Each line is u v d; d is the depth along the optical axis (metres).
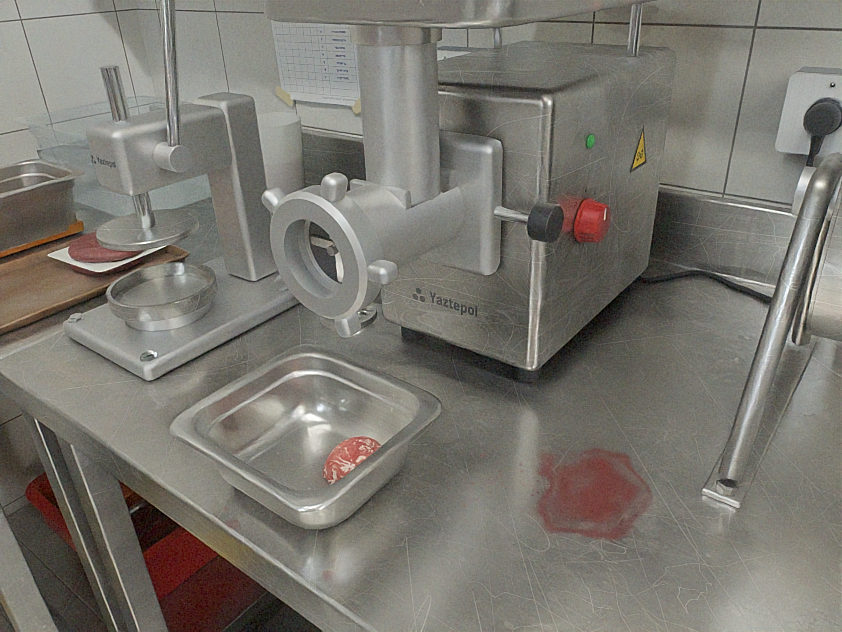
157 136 0.695
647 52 0.693
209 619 1.256
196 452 0.602
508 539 0.501
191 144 0.729
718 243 0.866
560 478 0.557
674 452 0.580
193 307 0.754
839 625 0.430
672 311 0.802
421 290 0.694
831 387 0.656
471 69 0.635
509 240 0.600
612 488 0.543
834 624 0.430
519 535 0.504
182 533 1.248
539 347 0.639
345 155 1.216
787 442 0.587
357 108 1.185
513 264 0.608
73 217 1.089
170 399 0.677
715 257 0.876
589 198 0.627
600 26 0.877
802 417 0.617
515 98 0.542
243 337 0.782
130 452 0.606
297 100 1.278
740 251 0.853
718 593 0.454
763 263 0.842
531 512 0.525
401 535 0.508
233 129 0.769
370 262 0.476
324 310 0.517
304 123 1.292
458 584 0.467
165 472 0.580
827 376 0.673
